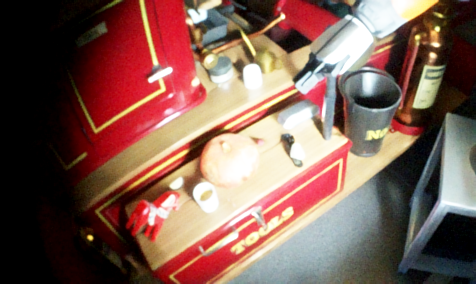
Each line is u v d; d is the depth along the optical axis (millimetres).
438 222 1163
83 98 517
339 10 1821
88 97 530
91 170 618
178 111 805
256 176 936
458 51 1729
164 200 741
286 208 1034
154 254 698
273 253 1575
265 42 1283
